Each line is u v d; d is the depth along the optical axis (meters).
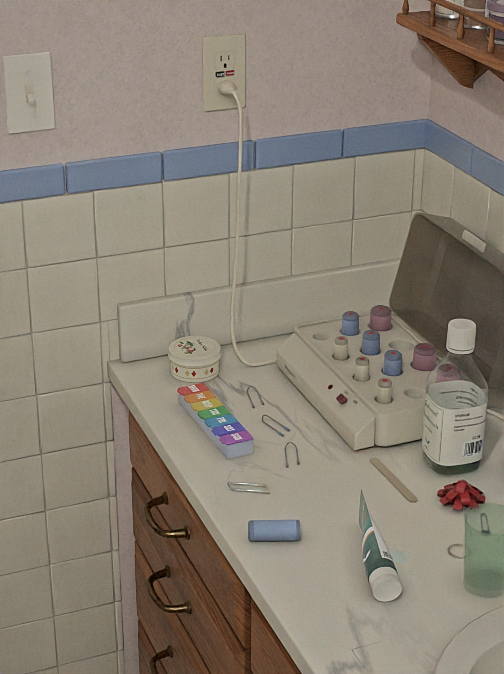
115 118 1.976
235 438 1.872
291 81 2.061
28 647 2.317
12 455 2.144
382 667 1.478
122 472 2.246
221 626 1.849
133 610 2.379
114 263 2.070
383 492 1.796
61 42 1.897
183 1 1.940
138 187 2.031
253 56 2.019
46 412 2.135
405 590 1.603
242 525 1.724
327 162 2.139
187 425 1.954
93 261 2.055
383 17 2.075
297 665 1.519
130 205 2.039
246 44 2.006
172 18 1.945
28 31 1.872
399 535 1.706
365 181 2.181
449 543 1.691
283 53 2.036
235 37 1.989
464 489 1.757
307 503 1.771
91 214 2.020
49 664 2.351
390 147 2.167
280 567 1.643
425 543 1.690
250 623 1.763
